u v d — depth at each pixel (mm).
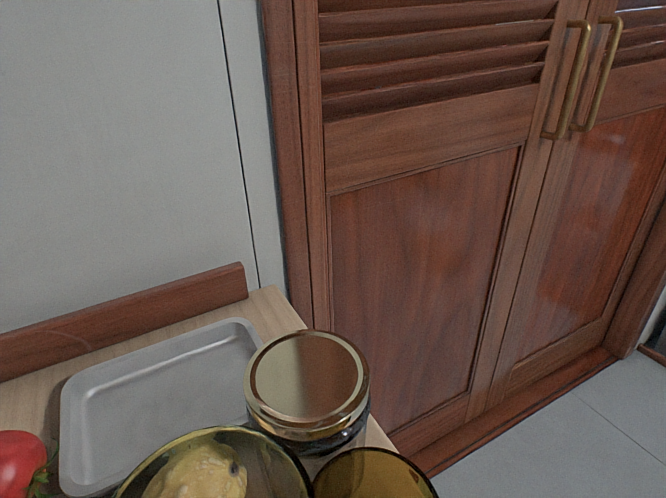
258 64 456
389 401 1077
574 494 1153
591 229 1177
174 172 465
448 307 1010
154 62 408
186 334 436
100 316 438
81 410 381
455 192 835
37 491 315
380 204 753
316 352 289
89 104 398
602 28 808
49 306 466
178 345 430
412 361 1043
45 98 380
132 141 430
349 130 641
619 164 1089
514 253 1023
